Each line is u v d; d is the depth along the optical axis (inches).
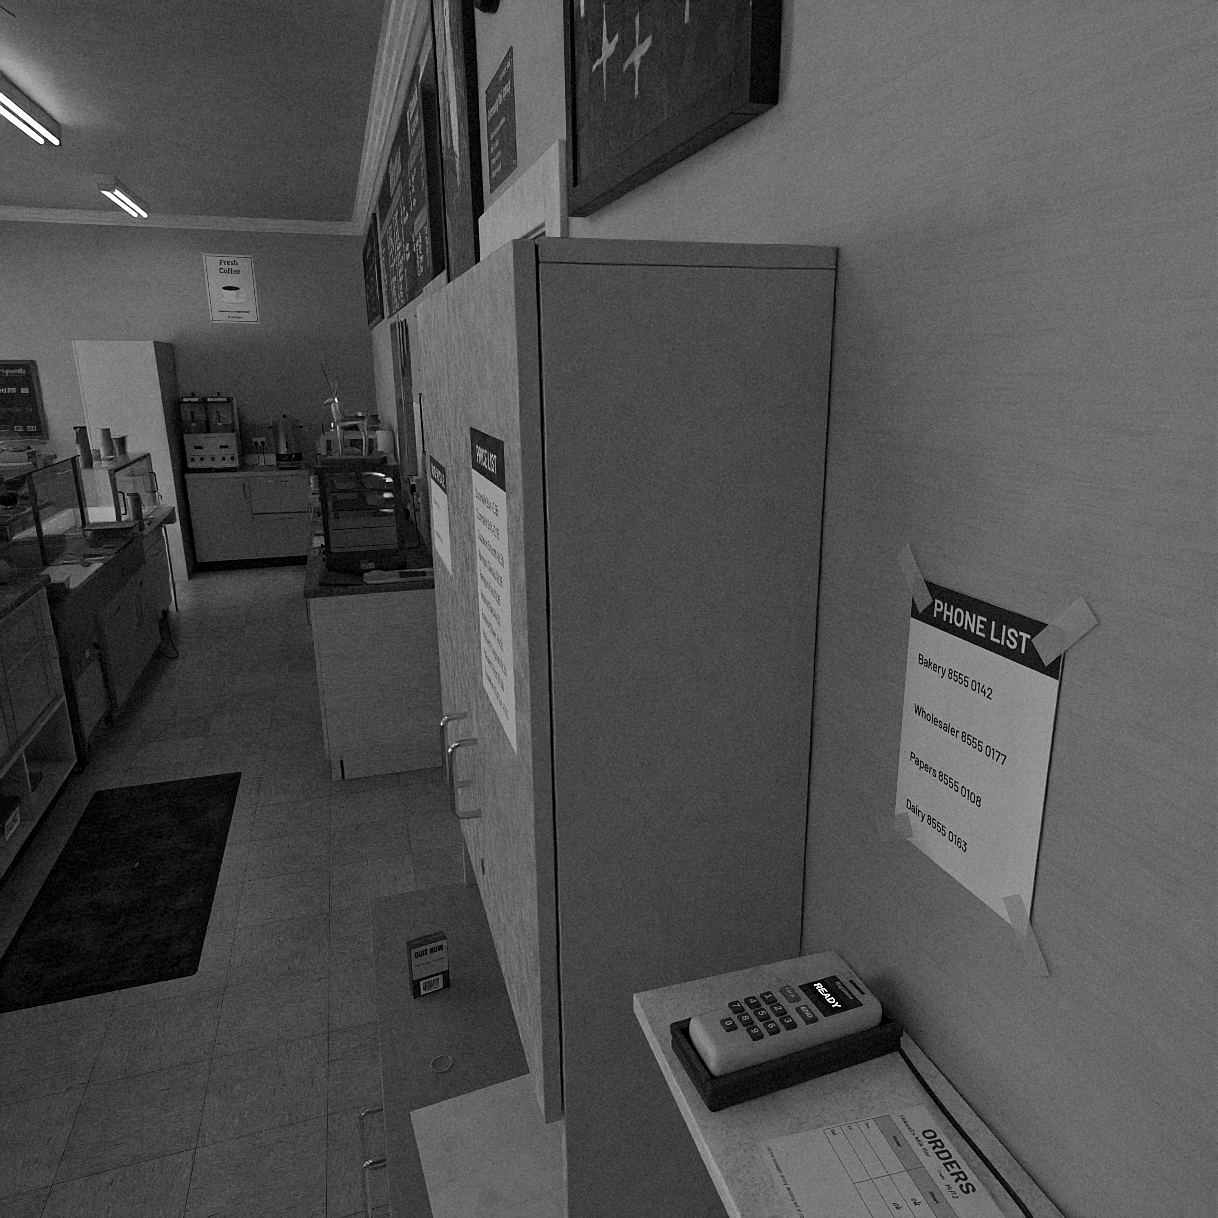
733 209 35.69
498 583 33.33
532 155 67.28
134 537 212.86
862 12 26.52
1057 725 21.46
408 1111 45.53
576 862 31.41
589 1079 33.96
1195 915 18.38
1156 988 19.47
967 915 25.38
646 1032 29.41
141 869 132.30
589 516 28.36
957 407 23.89
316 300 333.44
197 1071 95.05
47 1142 86.96
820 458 30.30
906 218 25.30
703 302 27.73
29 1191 81.98
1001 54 21.43
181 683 210.19
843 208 28.26
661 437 28.42
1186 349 17.46
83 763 161.50
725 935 34.20
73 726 159.30
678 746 31.48
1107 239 18.98
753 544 30.36
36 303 308.27
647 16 40.37
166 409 300.25
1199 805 18.05
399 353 201.98
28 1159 85.20
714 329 28.05
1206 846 17.99
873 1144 24.48
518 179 69.73
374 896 125.35
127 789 157.24
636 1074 34.58
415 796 154.09
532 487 27.65
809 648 32.09
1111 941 20.52
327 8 132.25
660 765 31.45
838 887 32.30
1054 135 20.10
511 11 69.69
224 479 316.57
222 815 147.73
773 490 30.08
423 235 138.31
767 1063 26.31
